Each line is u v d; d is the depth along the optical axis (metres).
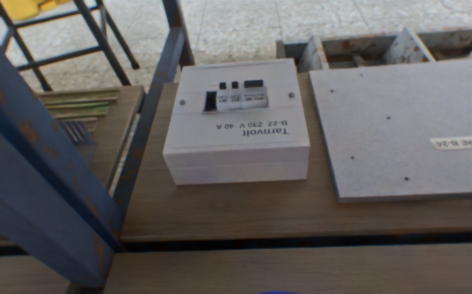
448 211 0.378
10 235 0.270
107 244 0.404
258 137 0.396
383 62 0.898
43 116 0.276
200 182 0.440
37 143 0.267
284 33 1.087
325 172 0.435
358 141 0.450
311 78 0.561
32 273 0.377
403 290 0.324
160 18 1.266
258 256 0.364
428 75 0.535
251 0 1.298
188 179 0.434
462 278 0.326
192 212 0.412
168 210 0.418
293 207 0.403
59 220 0.289
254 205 0.410
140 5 1.376
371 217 0.383
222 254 0.369
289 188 0.423
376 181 0.401
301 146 0.380
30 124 0.260
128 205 0.448
